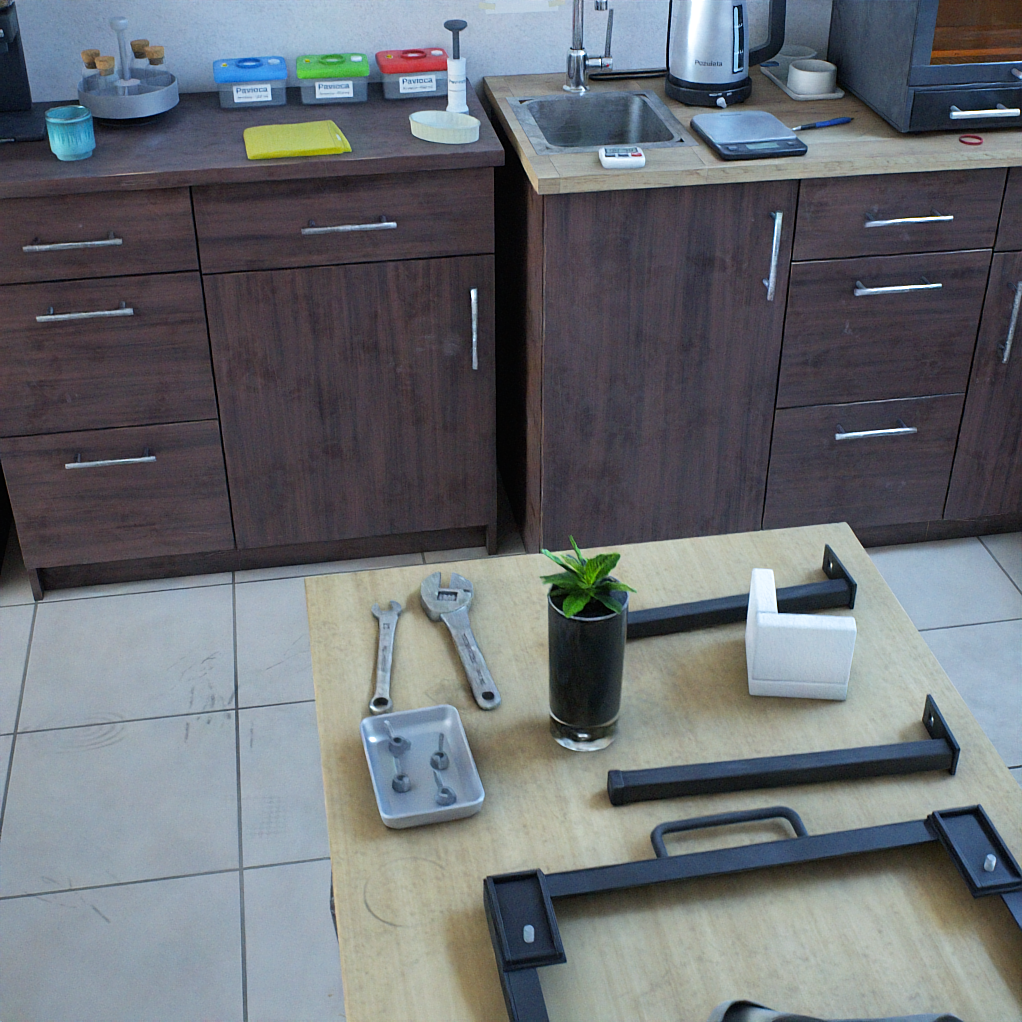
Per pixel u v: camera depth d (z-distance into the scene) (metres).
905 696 1.357
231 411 2.768
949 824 1.178
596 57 2.825
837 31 2.850
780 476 2.894
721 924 1.129
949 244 2.673
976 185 2.616
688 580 1.512
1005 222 2.668
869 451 2.899
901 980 1.083
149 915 2.259
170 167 2.493
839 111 2.752
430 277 2.690
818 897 1.151
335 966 2.178
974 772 1.271
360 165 2.534
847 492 2.946
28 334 2.611
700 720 1.329
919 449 2.919
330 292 2.671
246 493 2.873
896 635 1.434
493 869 1.177
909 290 2.661
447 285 2.705
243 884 2.315
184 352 2.685
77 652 2.808
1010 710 2.665
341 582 1.509
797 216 2.587
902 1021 1.040
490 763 1.282
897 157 2.541
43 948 2.203
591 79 2.912
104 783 2.505
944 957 1.100
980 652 2.808
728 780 1.238
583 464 2.796
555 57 2.944
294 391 2.769
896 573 3.029
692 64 2.739
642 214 2.533
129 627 2.874
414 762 1.278
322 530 2.952
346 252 2.634
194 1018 2.097
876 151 2.563
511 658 1.404
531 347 2.767
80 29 2.750
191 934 2.228
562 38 2.925
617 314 2.632
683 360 2.709
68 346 2.637
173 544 2.907
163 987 2.143
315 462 2.862
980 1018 1.053
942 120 2.607
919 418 2.877
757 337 2.710
